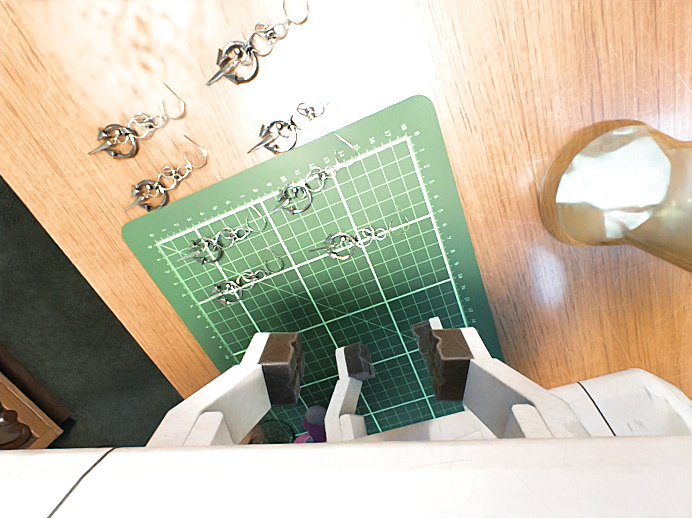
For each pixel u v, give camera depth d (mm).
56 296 1058
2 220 955
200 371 256
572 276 221
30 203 202
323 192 197
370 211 202
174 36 167
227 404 80
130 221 205
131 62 172
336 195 198
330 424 150
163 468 54
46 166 193
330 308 230
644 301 229
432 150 187
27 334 1118
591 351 247
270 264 216
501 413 83
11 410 1073
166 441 66
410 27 165
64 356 1156
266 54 170
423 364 250
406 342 241
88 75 174
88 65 172
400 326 236
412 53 170
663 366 252
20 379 1150
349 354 164
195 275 220
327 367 251
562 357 249
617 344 244
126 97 179
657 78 174
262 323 235
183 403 75
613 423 109
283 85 176
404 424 275
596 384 116
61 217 206
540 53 170
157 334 242
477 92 177
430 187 195
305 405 267
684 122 183
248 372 85
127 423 1289
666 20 164
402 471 52
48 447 1346
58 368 1178
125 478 52
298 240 209
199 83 176
